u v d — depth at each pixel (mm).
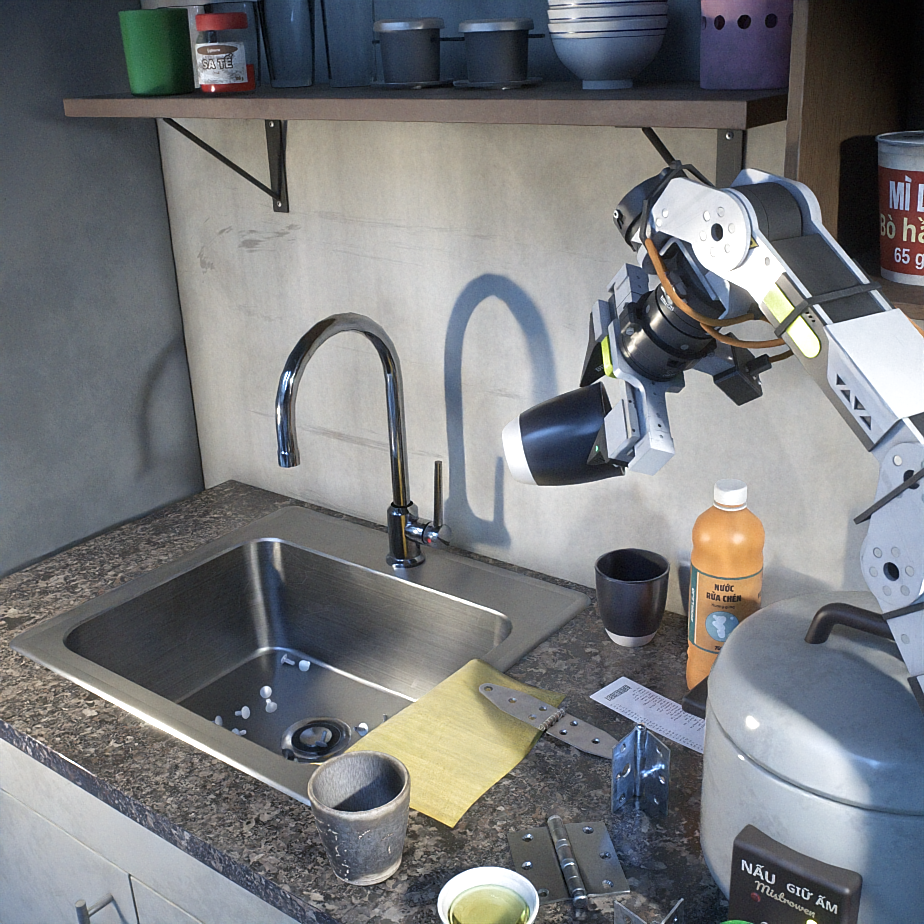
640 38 1006
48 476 1608
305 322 1577
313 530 1597
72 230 1561
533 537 1442
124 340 1667
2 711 1200
